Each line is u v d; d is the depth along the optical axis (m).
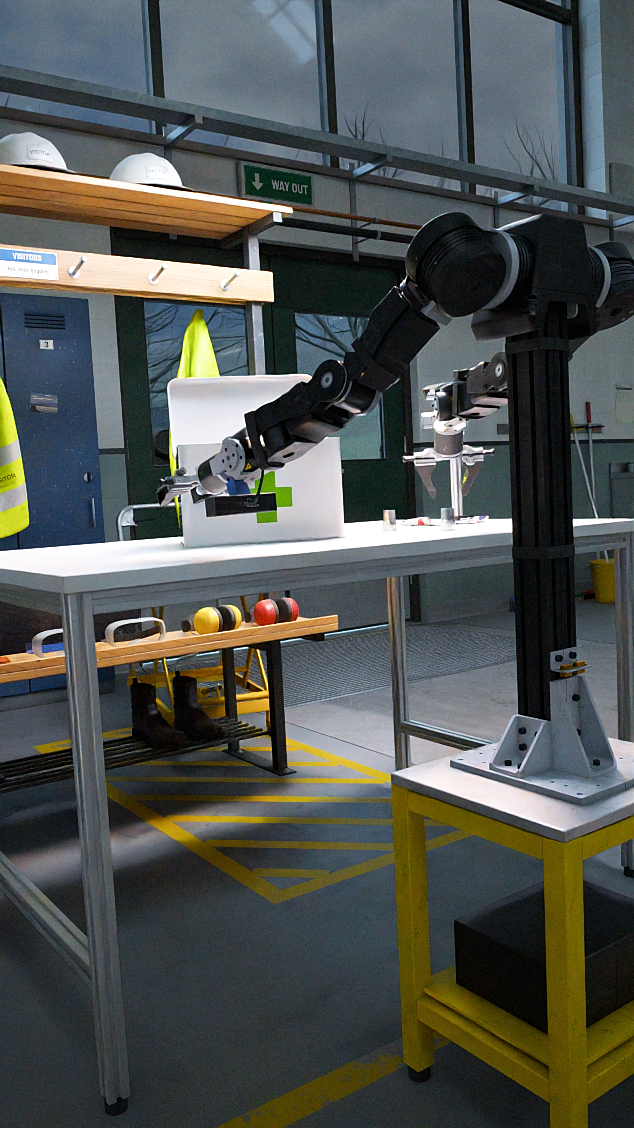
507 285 1.183
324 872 2.142
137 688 2.957
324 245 5.348
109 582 1.275
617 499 6.854
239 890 2.068
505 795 1.221
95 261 2.485
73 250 4.511
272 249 5.232
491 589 6.236
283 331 5.328
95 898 1.292
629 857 2.020
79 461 4.114
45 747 3.370
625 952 1.270
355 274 5.601
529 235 1.210
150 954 1.796
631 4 6.816
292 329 5.362
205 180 4.899
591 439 6.682
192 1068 1.428
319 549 1.505
